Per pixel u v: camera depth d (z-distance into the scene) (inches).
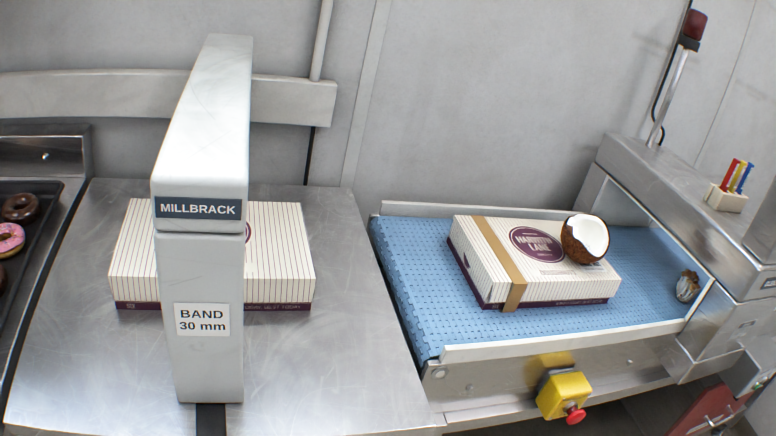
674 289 42.68
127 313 25.63
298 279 28.00
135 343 24.05
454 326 32.36
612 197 48.86
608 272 37.25
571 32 42.91
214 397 22.08
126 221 28.38
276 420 22.64
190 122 18.88
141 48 33.85
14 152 32.21
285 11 35.71
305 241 31.10
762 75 52.45
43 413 18.35
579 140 50.90
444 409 32.85
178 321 18.64
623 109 49.93
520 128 48.07
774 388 64.01
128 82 33.72
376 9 37.48
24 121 33.42
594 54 44.94
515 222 40.67
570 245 35.96
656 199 40.72
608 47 44.80
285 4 35.37
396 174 47.57
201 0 33.20
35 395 18.95
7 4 27.00
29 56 30.48
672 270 45.81
